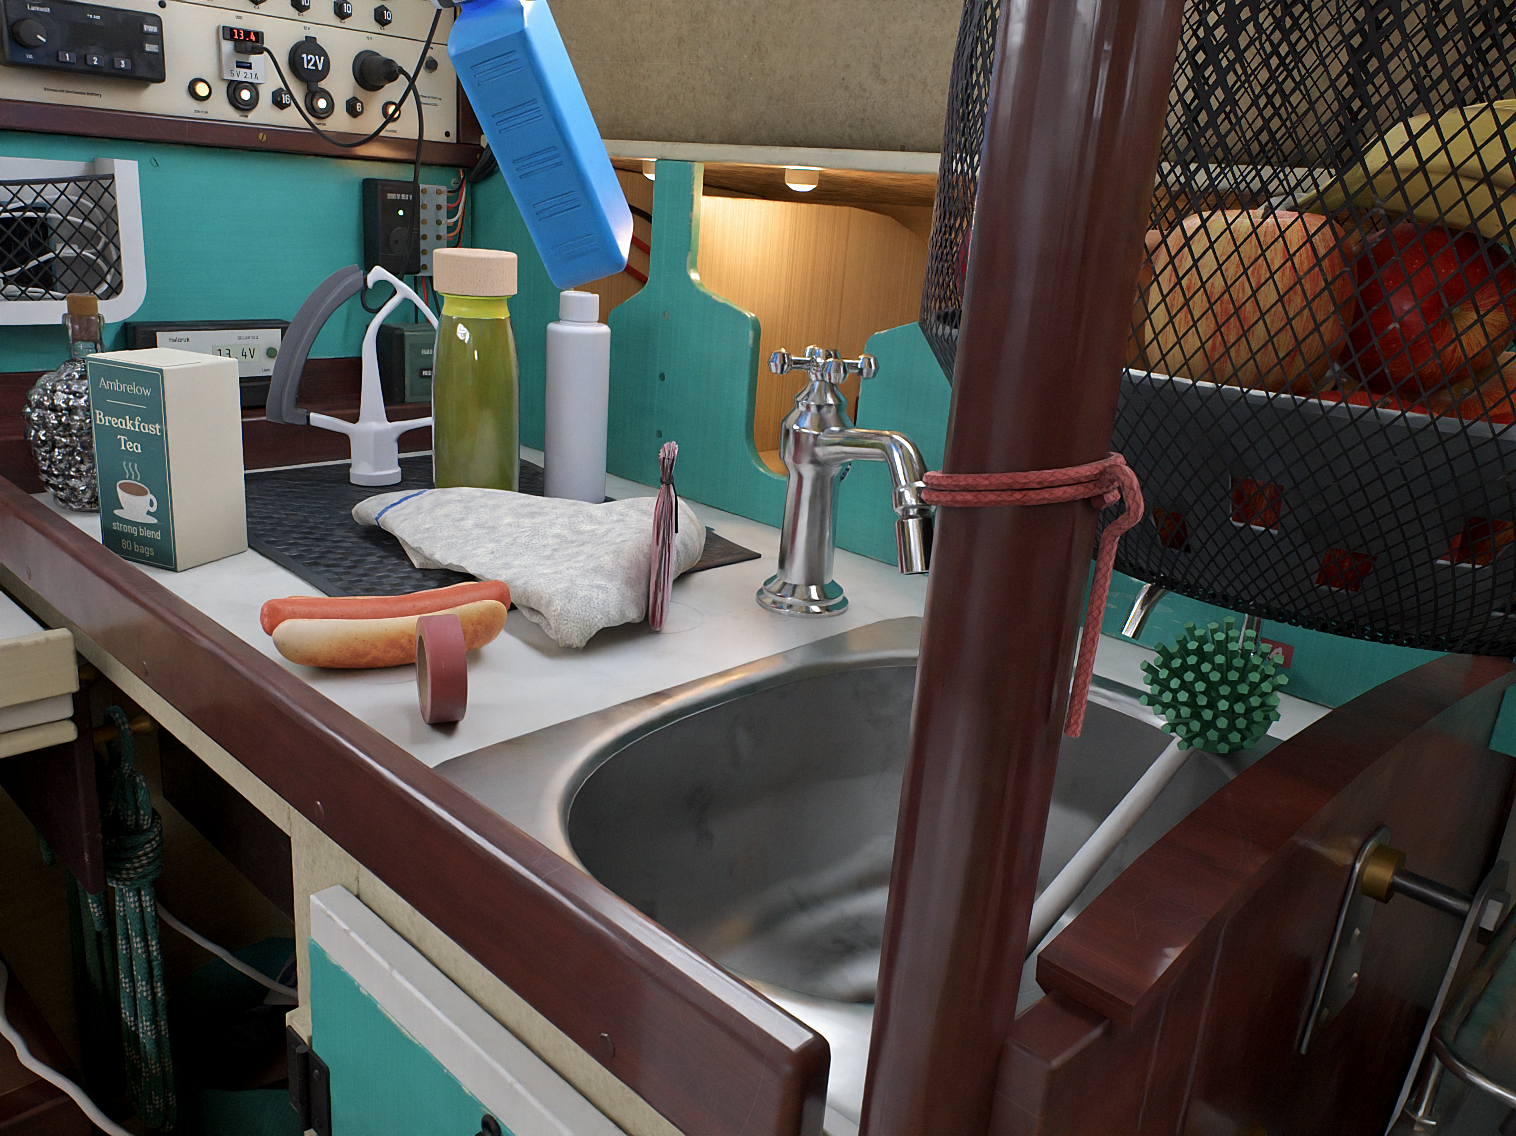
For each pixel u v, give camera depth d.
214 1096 0.926
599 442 0.942
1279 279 0.425
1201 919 0.331
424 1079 0.484
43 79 0.883
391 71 1.027
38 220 0.895
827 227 1.120
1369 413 0.328
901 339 0.844
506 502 0.829
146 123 0.931
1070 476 0.243
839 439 0.709
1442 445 0.320
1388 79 0.308
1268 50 0.669
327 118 1.042
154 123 0.935
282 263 1.057
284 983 1.058
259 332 1.026
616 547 0.728
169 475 0.733
